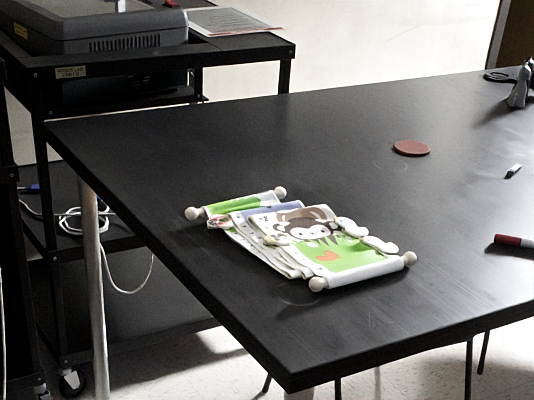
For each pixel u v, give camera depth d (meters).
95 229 1.978
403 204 1.629
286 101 2.097
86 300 2.608
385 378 2.682
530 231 1.571
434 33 3.225
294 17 2.858
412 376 2.703
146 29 2.059
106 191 1.594
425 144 1.900
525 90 2.170
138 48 2.023
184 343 2.761
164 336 2.506
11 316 2.402
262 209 1.511
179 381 2.587
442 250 1.478
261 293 1.308
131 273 2.768
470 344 2.238
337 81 3.110
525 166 1.848
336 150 1.842
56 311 2.254
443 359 2.797
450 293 1.353
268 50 2.131
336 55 3.041
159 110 1.971
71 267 2.771
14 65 1.911
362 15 3.001
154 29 2.072
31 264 2.767
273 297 1.301
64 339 2.322
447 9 3.191
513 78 2.390
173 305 2.622
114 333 2.469
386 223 1.552
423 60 3.273
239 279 1.339
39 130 1.938
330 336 1.221
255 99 2.091
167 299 2.649
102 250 2.188
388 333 1.240
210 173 1.684
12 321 2.410
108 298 2.627
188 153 1.763
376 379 2.674
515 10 4.412
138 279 2.739
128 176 1.641
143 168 1.679
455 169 1.802
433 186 1.715
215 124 1.921
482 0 3.257
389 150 1.867
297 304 1.289
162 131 1.858
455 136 1.976
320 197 1.627
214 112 1.988
